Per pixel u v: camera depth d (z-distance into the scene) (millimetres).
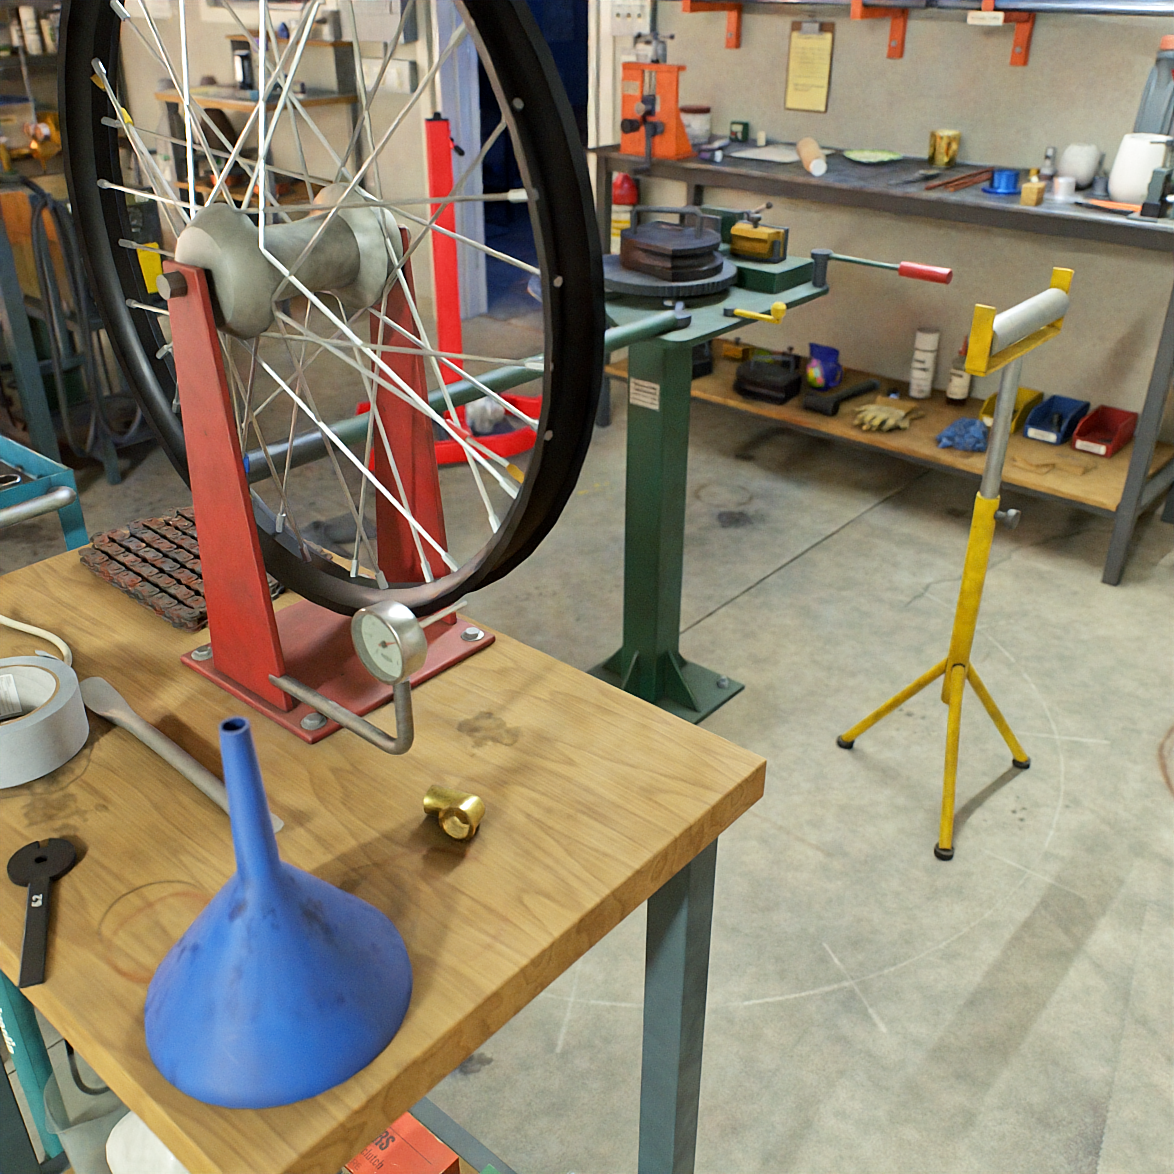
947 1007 1779
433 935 707
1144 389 3252
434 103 4668
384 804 816
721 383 3682
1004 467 3085
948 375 3623
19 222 3354
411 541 1009
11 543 3165
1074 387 3379
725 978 1828
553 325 686
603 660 2648
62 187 3355
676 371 2146
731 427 3948
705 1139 1580
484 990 670
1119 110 3038
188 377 809
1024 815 2175
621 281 2000
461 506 3382
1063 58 3081
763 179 3199
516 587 2952
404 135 4824
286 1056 600
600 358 704
